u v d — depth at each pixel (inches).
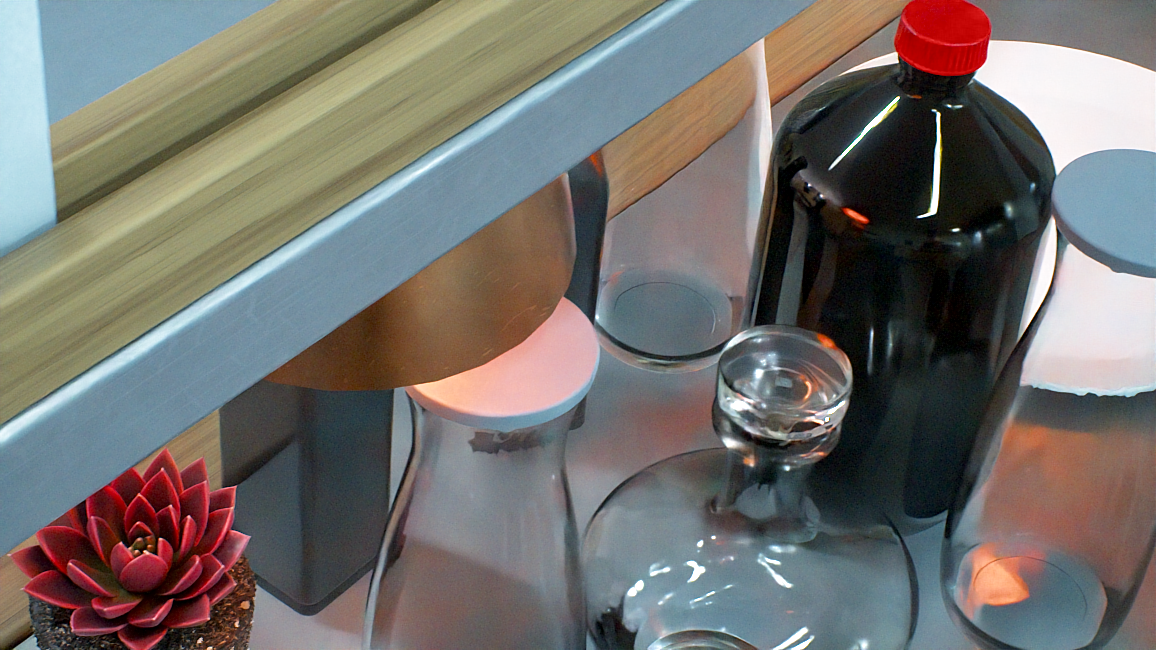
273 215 20.64
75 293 18.98
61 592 39.30
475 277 31.00
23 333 18.70
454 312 31.03
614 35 23.90
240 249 20.49
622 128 24.73
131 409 20.21
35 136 18.59
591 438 48.96
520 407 34.85
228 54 20.45
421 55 21.28
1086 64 59.41
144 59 22.97
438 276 30.69
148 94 19.94
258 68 20.66
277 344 21.52
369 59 21.09
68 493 20.07
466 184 22.79
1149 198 39.83
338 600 45.13
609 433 49.11
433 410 35.04
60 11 23.47
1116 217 39.37
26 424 19.22
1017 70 59.26
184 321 20.28
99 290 19.21
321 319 21.90
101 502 40.13
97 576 39.75
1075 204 39.55
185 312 20.31
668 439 49.11
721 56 25.73
